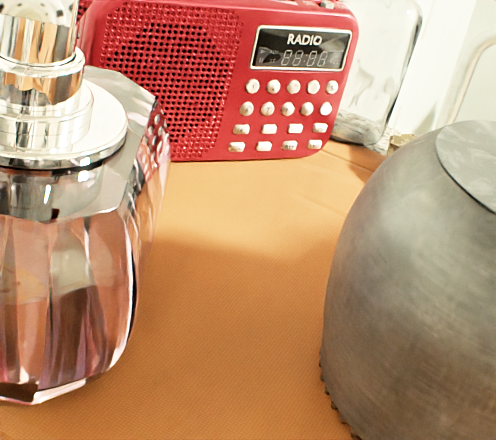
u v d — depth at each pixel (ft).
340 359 0.772
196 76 1.094
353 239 0.762
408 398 0.701
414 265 0.685
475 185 0.701
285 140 1.219
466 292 0.654
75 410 0.733
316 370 0.859
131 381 0.783
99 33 1.009
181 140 1.141
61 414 0.725
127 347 0.823
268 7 1.089
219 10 1.059
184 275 0.948
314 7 1.129
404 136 1.341
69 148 0.704
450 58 6.212
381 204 0.741
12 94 0.700
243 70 1.117
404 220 0.708
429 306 0.672
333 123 1.246
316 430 0.784
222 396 0.795
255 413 0.785
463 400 0.668
